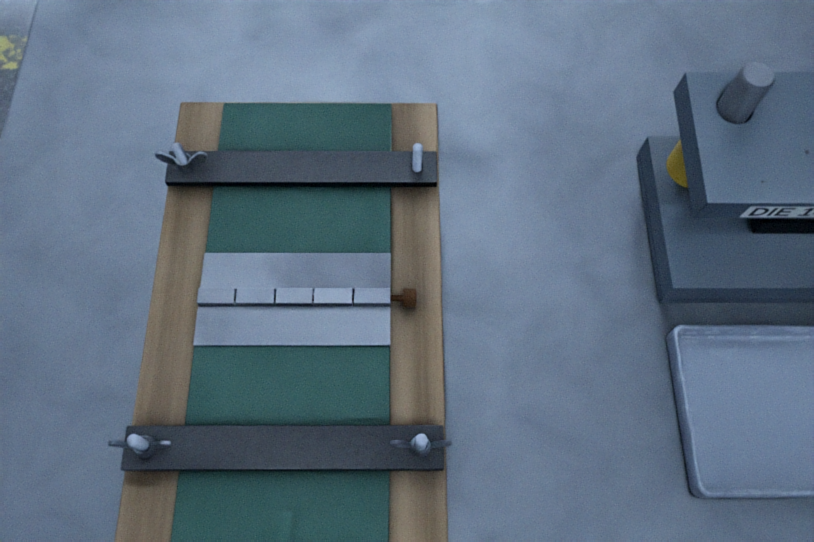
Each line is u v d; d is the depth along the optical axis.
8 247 0.461
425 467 0.382
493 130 0.501
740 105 0.385
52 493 0.400
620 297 0.451
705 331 0.430
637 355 0.436
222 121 0.477
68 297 0.447
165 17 0.539
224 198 0.453
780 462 0.408
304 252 0.438
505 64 0.525
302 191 0.456
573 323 0.444
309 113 0.480
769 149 0.391
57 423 0.416
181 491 0.381
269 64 0.522
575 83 0.518
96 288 0.450
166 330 0.423
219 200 0.452
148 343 0.419
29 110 0.504
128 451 0.383
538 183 0.484
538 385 0.428
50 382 0.425
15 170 0.484
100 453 0.409
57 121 0.500
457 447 0.413
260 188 0.456
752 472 0.406
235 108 0.481
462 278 0.455
